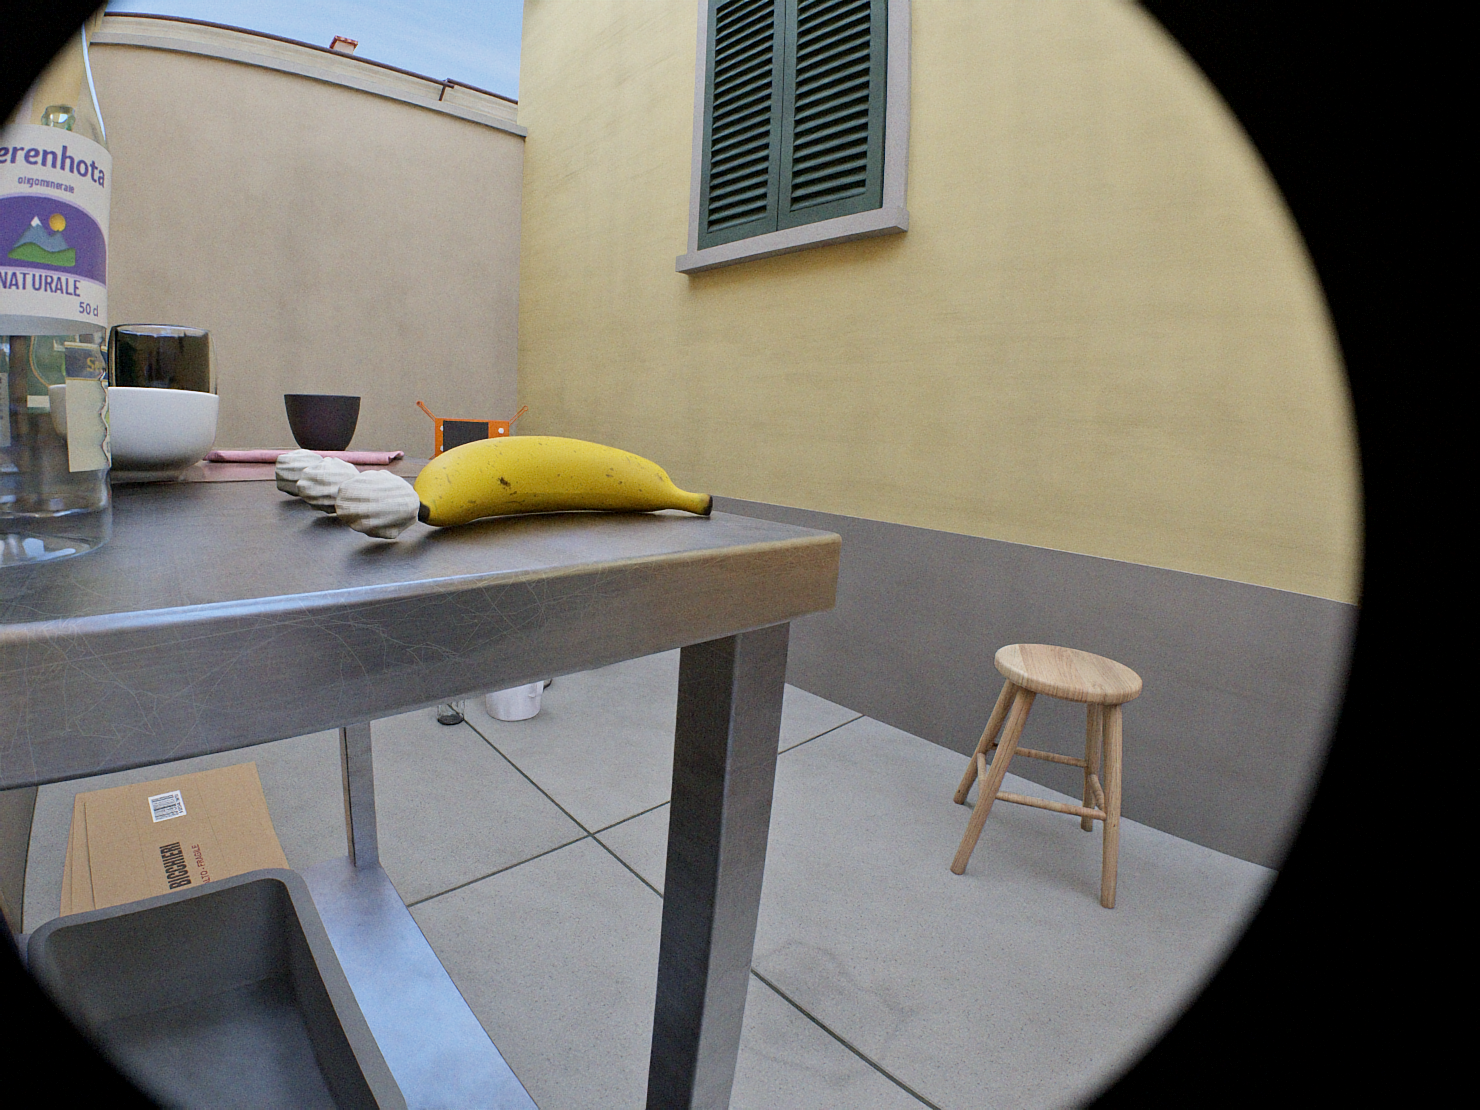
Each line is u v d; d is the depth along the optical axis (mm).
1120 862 1281
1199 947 981
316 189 2918
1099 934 1070
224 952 698
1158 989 904
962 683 1794
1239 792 1243
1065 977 976
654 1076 370
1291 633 1163
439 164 3257
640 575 231
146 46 2326
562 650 215
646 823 1447
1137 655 1431
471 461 277
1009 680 1403
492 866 1273
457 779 1590
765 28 2153
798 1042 886
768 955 1064
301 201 2888
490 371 3634
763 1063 850
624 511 347
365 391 3232
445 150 3262
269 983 717
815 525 2164
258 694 158
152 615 141
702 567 250
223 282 2750
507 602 199
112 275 2472
